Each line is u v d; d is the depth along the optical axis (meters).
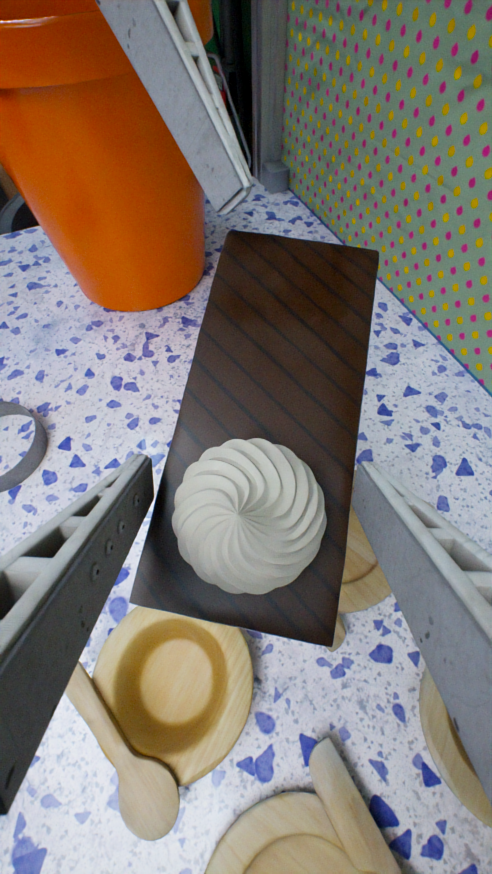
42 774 0.246
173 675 0.269
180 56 0.086
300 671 0.273
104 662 0.254
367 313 0.111
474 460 0.361
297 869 0.216
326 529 0.093
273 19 0.497
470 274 0.373
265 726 0.257
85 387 0.425
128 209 0.364
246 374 0.105
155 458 0.373
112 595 0.305
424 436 0.378
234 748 0.251
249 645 0.284
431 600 0.055
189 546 0.078
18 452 0.382
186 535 0.079
